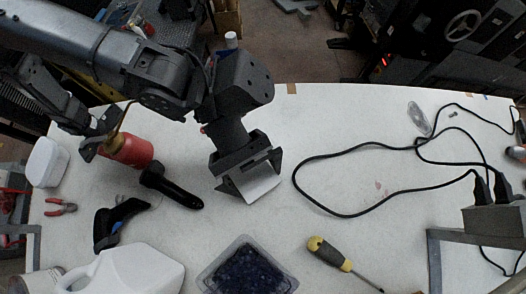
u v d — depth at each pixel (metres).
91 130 0.354
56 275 0.251
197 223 0.333
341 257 0.281
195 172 0.368
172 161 0.377
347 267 0.275
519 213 0.119
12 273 0.299
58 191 0.353
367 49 1.708
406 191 0.331
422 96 0.421
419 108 0.408
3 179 0.388
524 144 0.314
